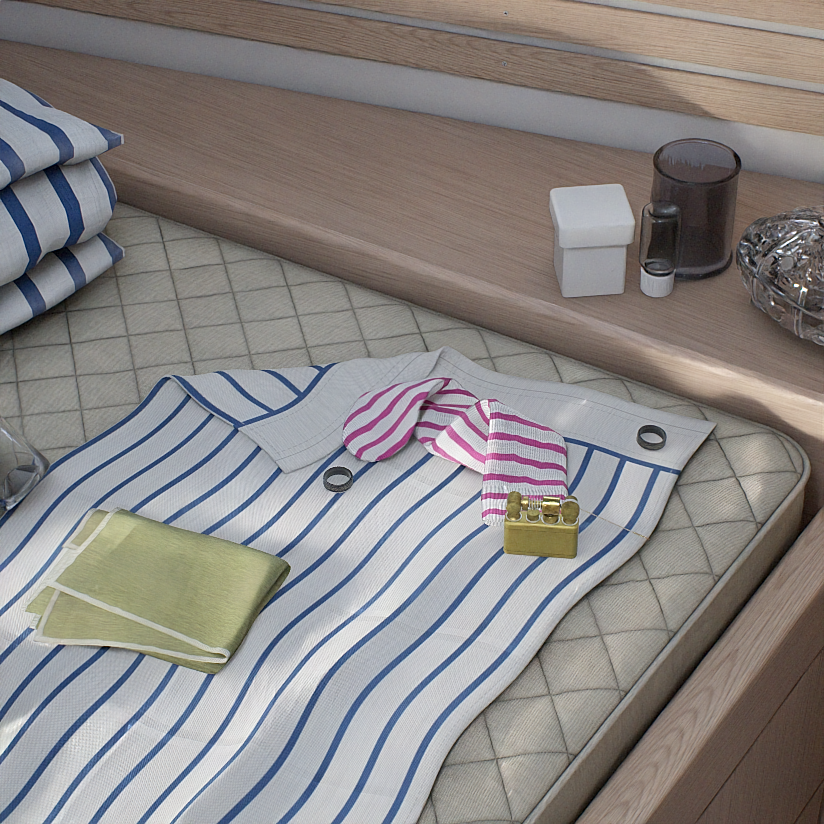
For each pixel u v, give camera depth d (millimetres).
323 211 1854
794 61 1804
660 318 1713
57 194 1637
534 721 1339
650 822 1360
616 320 1712
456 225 1832
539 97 1936
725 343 1683
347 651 1374
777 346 1679
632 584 1443
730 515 1502
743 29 1803
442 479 1527
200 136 1964
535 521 1438
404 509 1501
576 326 1658
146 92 2034
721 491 1520
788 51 1800
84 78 2059
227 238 1832
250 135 1964
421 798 1280
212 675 1370
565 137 1955
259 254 1791
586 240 1694
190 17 2019
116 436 1573
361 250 1747
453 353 1637
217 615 1405
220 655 1376
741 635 1482
